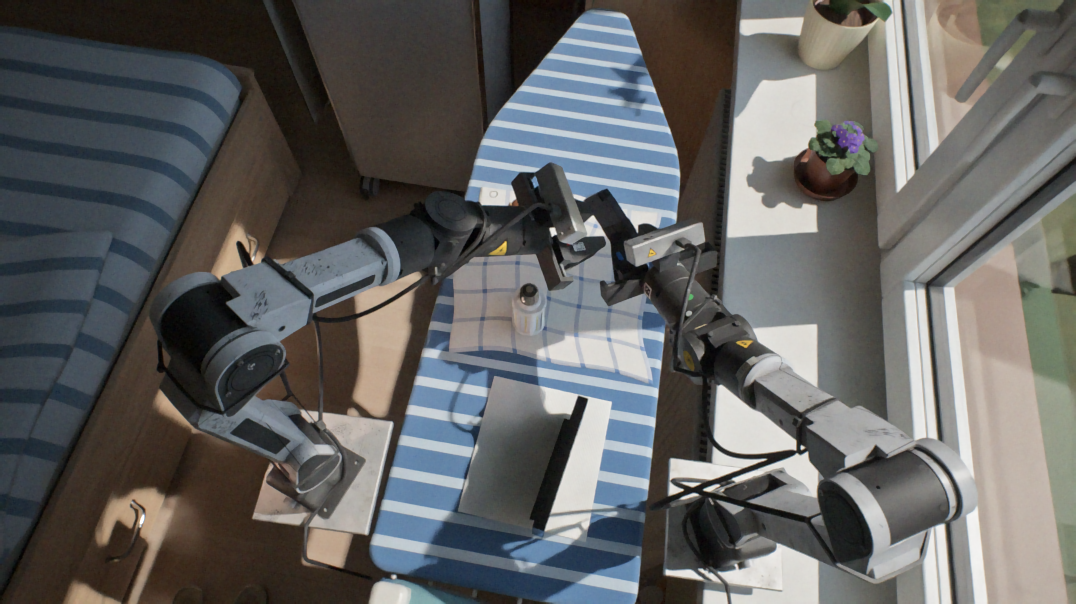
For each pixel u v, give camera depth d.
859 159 1.084
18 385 1.261
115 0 2.499
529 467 0.915
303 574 1.661
